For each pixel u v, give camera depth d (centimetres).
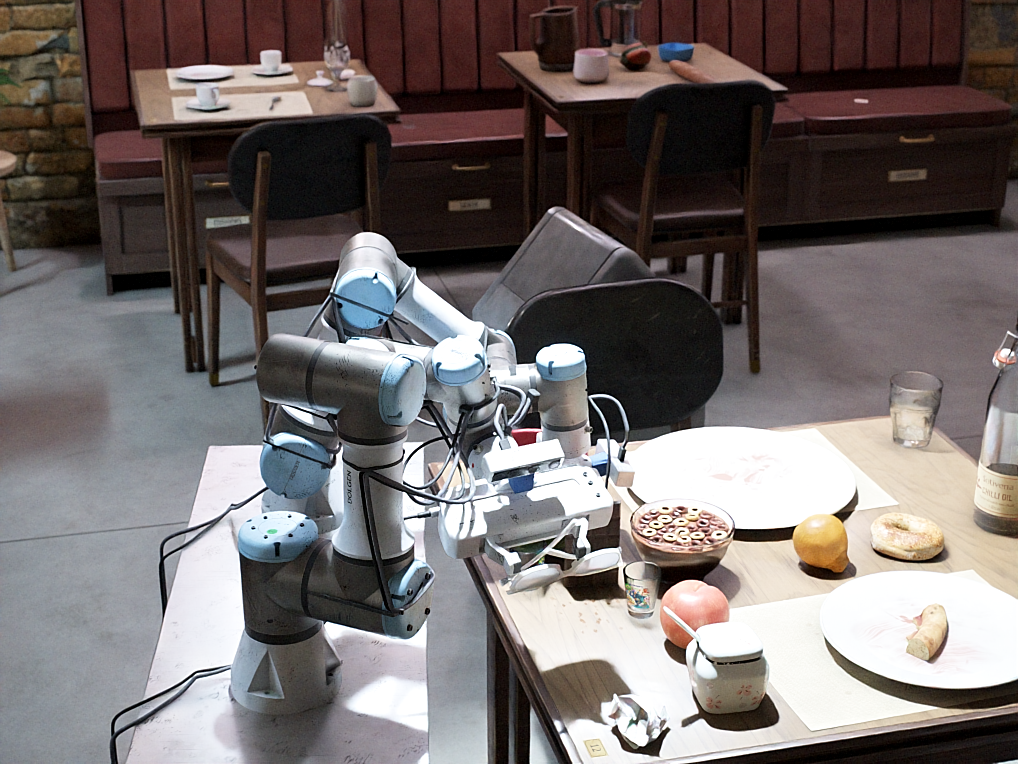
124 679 328.3
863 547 222.9
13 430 438.4
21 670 331.1
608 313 292.0
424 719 186.8
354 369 171.5
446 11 570.6
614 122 478.3
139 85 481.1
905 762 196.4
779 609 207.7
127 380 470.3
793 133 569.1
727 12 595.3
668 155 451.4
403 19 569.0
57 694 323.3
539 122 524.5
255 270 414.3
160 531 386.1
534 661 196.5
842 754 183.8
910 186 591.4
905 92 604.0
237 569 218.4
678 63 496.3
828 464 243.4
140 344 496.2
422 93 576.1
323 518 227.2
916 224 603.9
